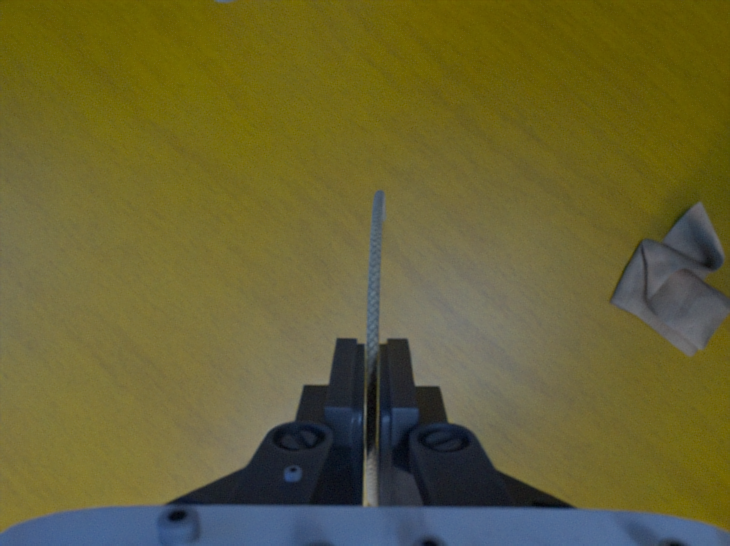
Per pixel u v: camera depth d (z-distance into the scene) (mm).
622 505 538
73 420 560
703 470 538
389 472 116
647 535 71
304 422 111
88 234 576
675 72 571
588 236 560
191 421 557
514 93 574
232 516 74
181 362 562
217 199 574
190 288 568
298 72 583
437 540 64
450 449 104
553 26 579
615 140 567
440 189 568
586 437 544
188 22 591
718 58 571
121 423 559
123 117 585
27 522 73
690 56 572
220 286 567
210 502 93
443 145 572
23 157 585
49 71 592
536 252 560
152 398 560
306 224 570
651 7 578
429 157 571
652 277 522
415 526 72
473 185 568
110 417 560
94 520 73
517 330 555
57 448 559
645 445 542
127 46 591
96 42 593
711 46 572
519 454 545
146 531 70
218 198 575
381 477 116
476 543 68
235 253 569
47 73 591
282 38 587
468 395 551
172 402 559
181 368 562
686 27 575
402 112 576
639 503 538
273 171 575
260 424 555
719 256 507
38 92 590
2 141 587
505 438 547
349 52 583
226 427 555
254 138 579
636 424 544
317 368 558
